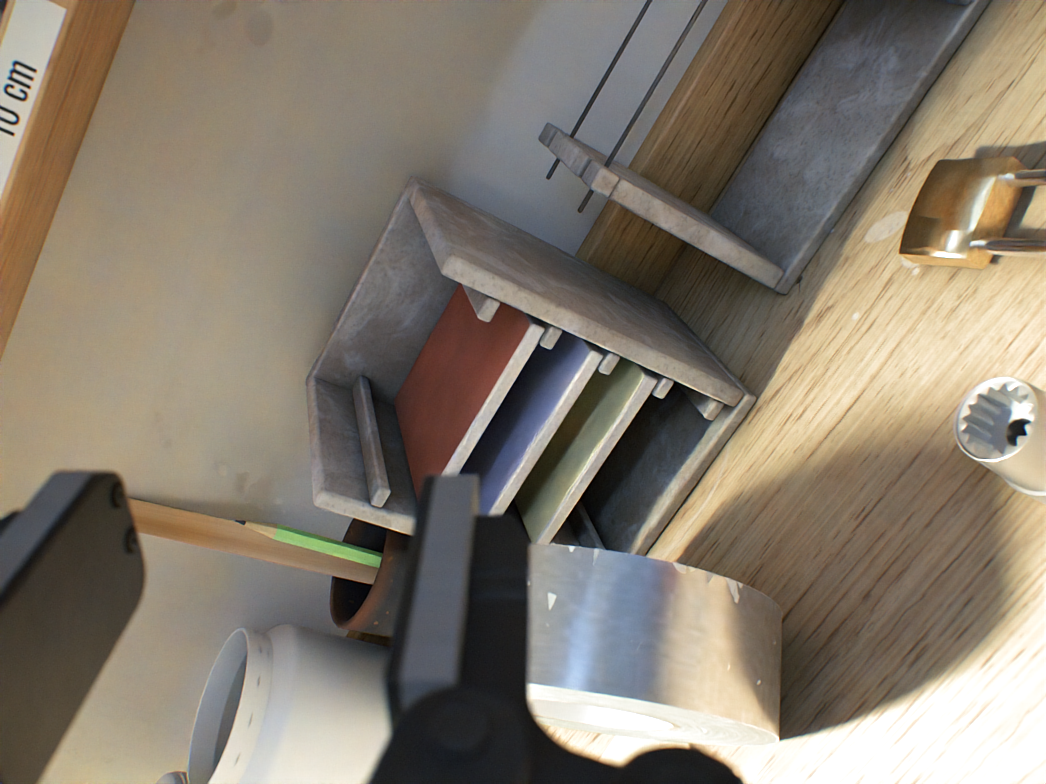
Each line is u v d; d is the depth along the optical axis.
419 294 0.448
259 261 0.460
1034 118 0.325
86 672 0.107
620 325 0.380
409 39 0.425
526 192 0.478
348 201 0.456
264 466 0.520
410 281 0.443
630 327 0.388
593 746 0.415
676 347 0.403
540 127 0.462
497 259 0.365
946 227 0.323
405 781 0.071
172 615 0.555
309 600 0.576
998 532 0.282
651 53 0.458
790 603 0.344
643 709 0.275
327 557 0.499
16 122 0.250
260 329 0.478
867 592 0.316
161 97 0.411
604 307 0.395
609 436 0.393
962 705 0.272
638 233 0.486
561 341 0.395
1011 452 0.238
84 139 0.411
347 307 0.442
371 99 0.434
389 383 0.468
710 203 0.488
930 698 0.281
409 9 0.419
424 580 0.094
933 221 0.329
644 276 0.500
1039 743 0.249
